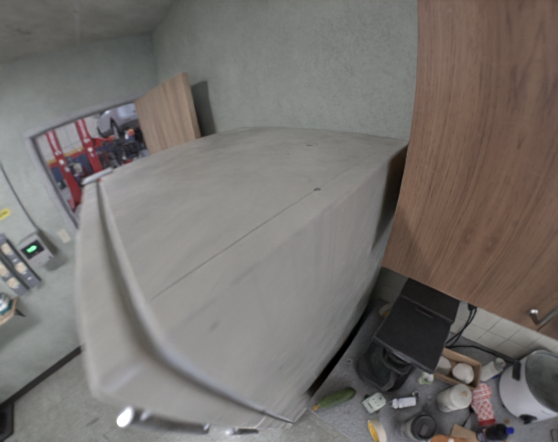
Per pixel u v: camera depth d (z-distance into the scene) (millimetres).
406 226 355
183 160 467
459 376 520
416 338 463
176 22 852
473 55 154
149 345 114
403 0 310
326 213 213
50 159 7073
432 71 201
